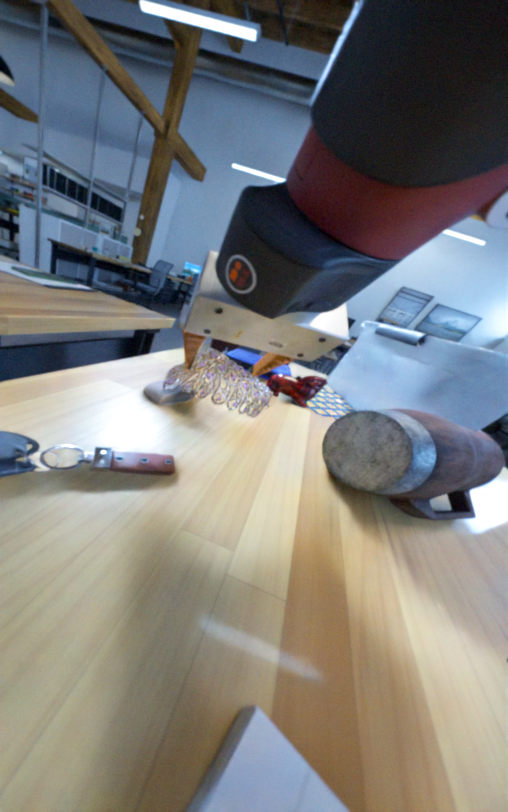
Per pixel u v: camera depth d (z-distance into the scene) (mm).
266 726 104
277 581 173
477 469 268
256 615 150
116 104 5874
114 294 5122
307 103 4703
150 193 5213
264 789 91
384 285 6177
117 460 207
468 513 303
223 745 102
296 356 250
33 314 504
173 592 148
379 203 104
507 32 63
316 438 401
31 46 5779
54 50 5709
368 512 273
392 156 88
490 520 342
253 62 4572
